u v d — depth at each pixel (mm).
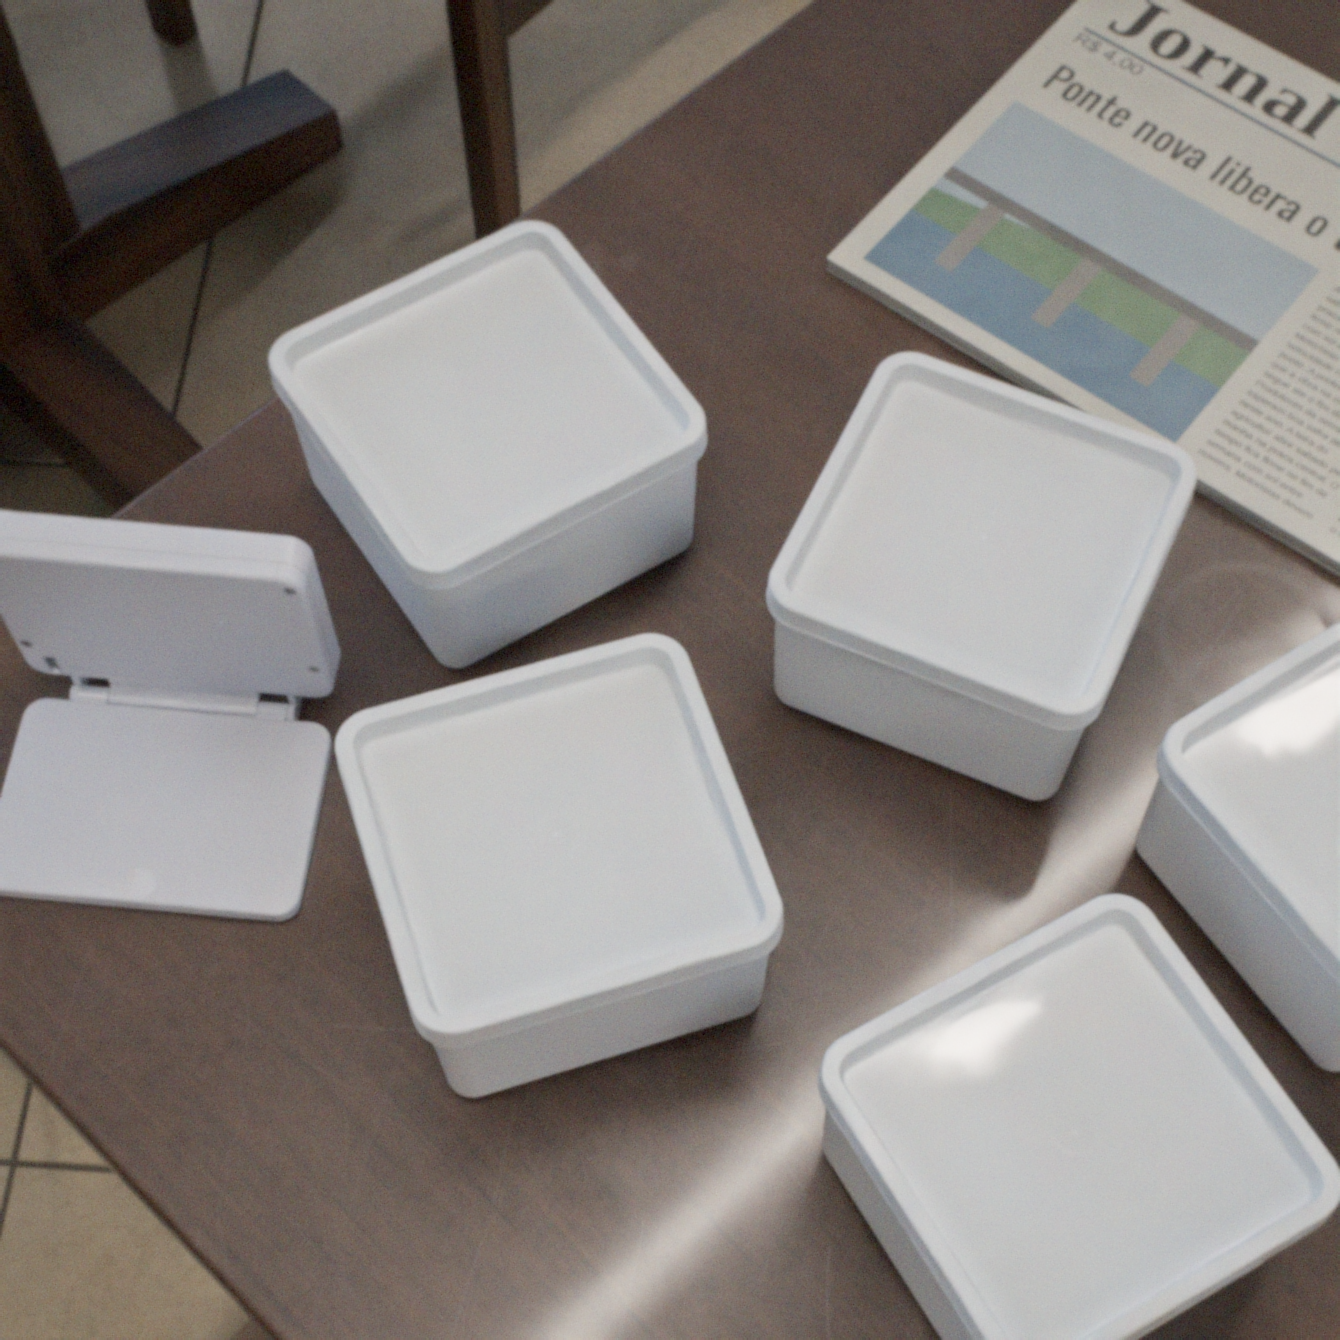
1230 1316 651
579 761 656
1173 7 880
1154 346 804
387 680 744
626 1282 653
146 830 709
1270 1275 657
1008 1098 610
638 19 1915
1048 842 720
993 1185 599
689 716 659
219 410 1721
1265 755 661
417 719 658
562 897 636
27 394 1635
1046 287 815
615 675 670
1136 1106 610
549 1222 661
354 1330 645
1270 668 665
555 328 729
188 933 701
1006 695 662
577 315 732
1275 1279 656
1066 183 838
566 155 1844
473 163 1696
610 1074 682
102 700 731
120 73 1878
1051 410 708
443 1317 647
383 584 761
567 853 642
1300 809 652
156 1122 673
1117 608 683
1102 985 627
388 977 695
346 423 711
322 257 1791
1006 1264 590
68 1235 1426
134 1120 673
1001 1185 599
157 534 667
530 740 659
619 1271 654
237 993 692
